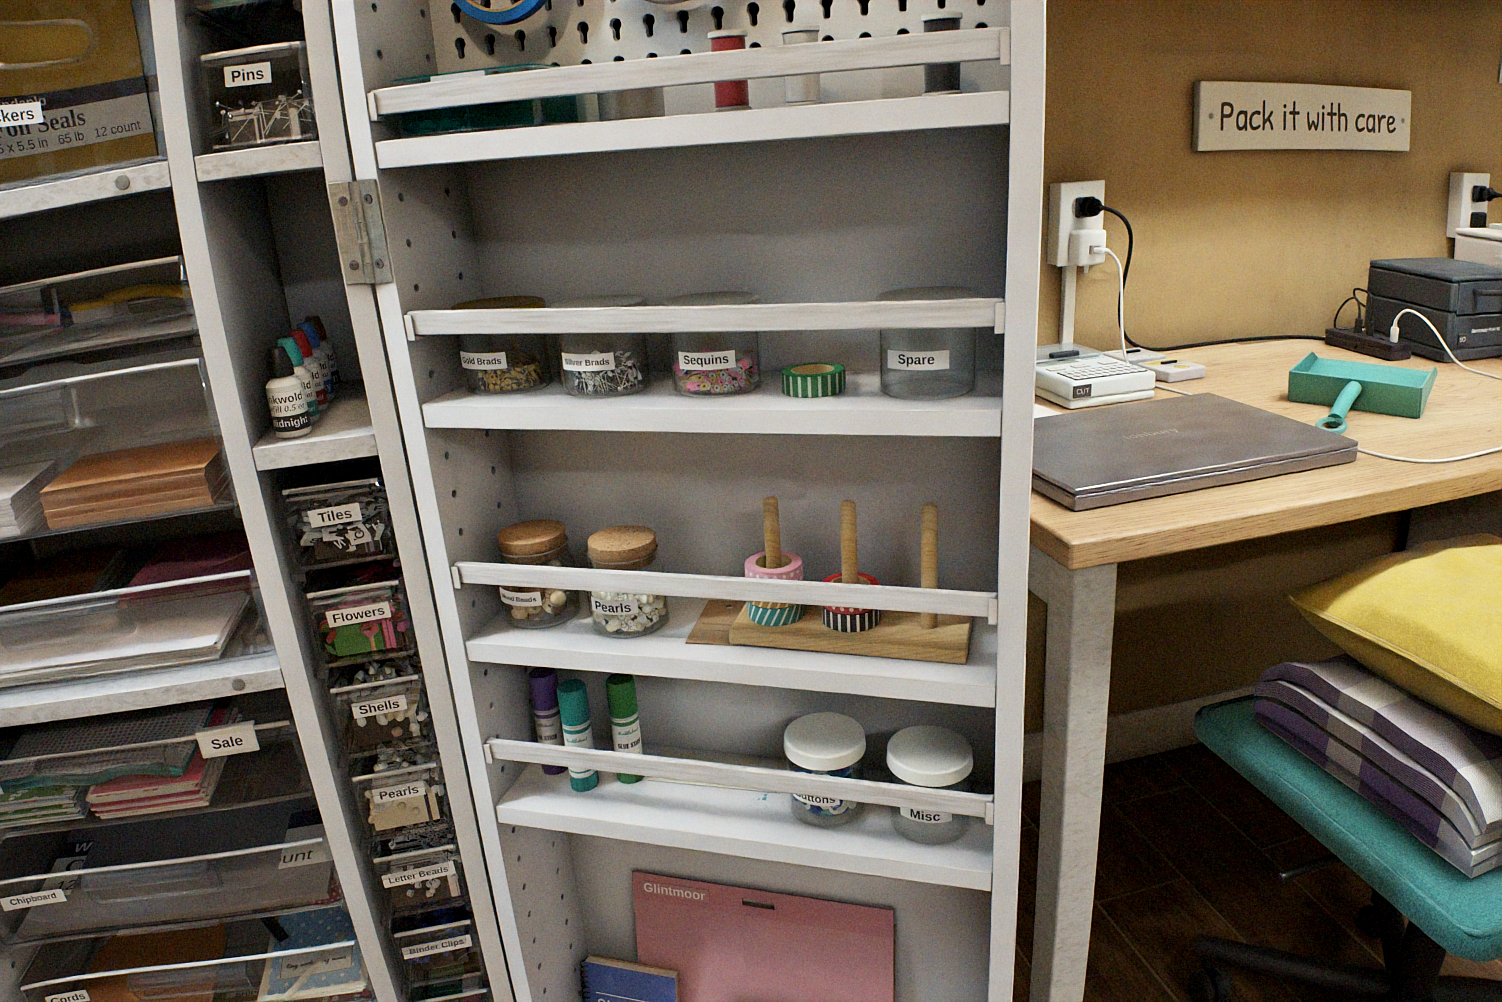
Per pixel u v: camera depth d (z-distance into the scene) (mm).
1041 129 550
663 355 782
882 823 795
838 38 648
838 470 776
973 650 729
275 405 726
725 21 664
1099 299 1485
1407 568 954
